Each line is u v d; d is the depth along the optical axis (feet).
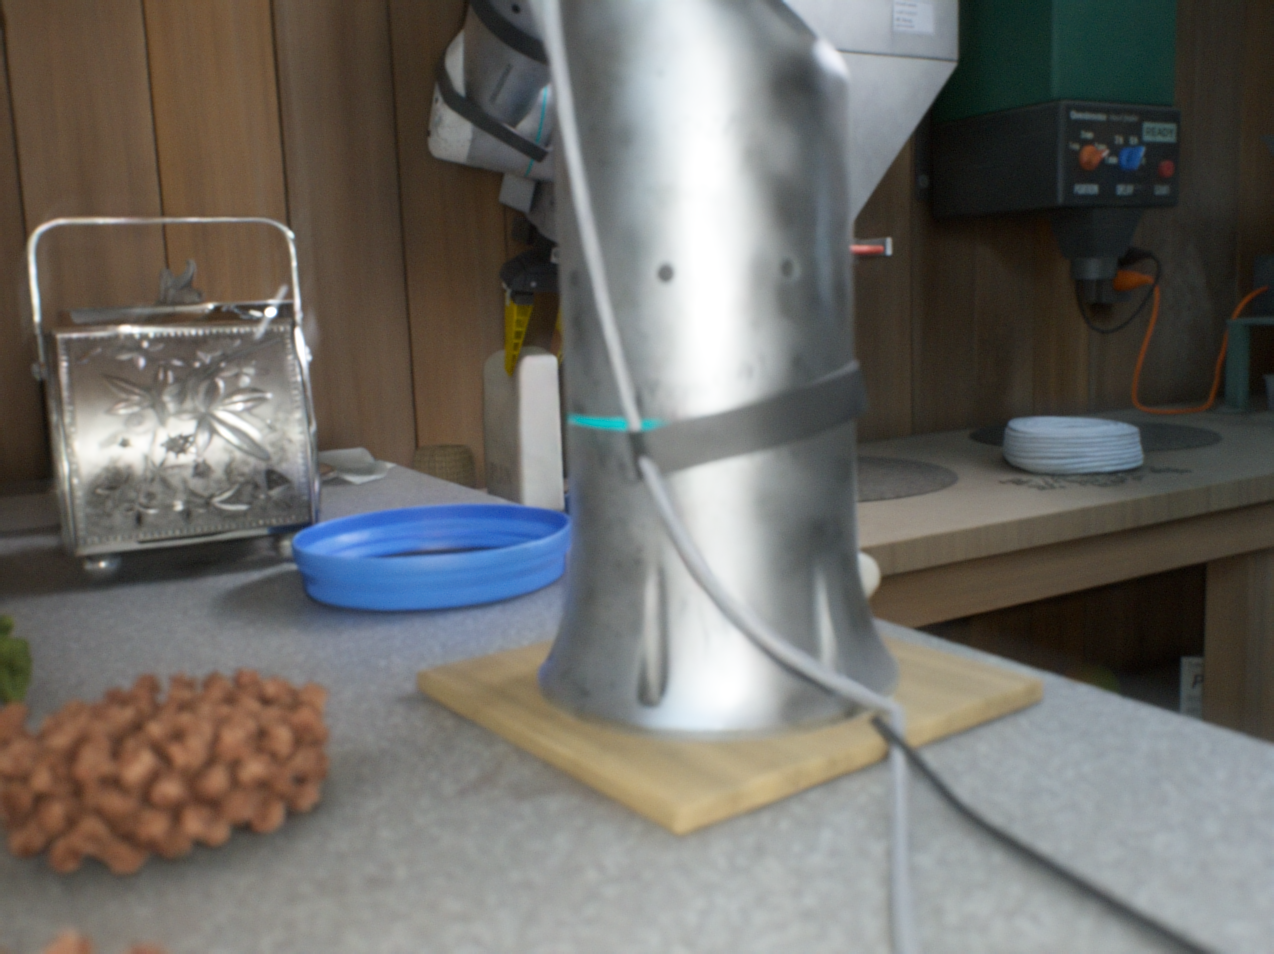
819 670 1.407
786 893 1.190
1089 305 7.109
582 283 1.570
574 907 1.179
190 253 4.559
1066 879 1.173
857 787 1.434
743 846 1.294
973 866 1.230
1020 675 1.710
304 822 1.396
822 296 1.543
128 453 2.576
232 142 4.593
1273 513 4.987
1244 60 7.584
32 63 4.228
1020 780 1.436
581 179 1.437
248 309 3.344
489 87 3.387
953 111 6.168
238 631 2.229
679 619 1.542
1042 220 6.828
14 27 4.189
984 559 4.159
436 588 2.302
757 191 1.475
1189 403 7.521
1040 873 1.211
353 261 4.873
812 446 1.555
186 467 2.623
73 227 4.348
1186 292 7.536
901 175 6.274
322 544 2.668
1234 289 7.775
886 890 1.189
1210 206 7.564
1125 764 1.471
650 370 1.516
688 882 1.220
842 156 1.565
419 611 2.322
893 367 6.385
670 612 1.546
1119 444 4.956
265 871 1.279
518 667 1.837
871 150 4.955
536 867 1.264
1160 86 5.970
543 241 4.197
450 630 2.181
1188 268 7.521
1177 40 7.244
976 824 1.297
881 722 1.440
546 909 1.177
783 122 1.477
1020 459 5.105
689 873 1.239
